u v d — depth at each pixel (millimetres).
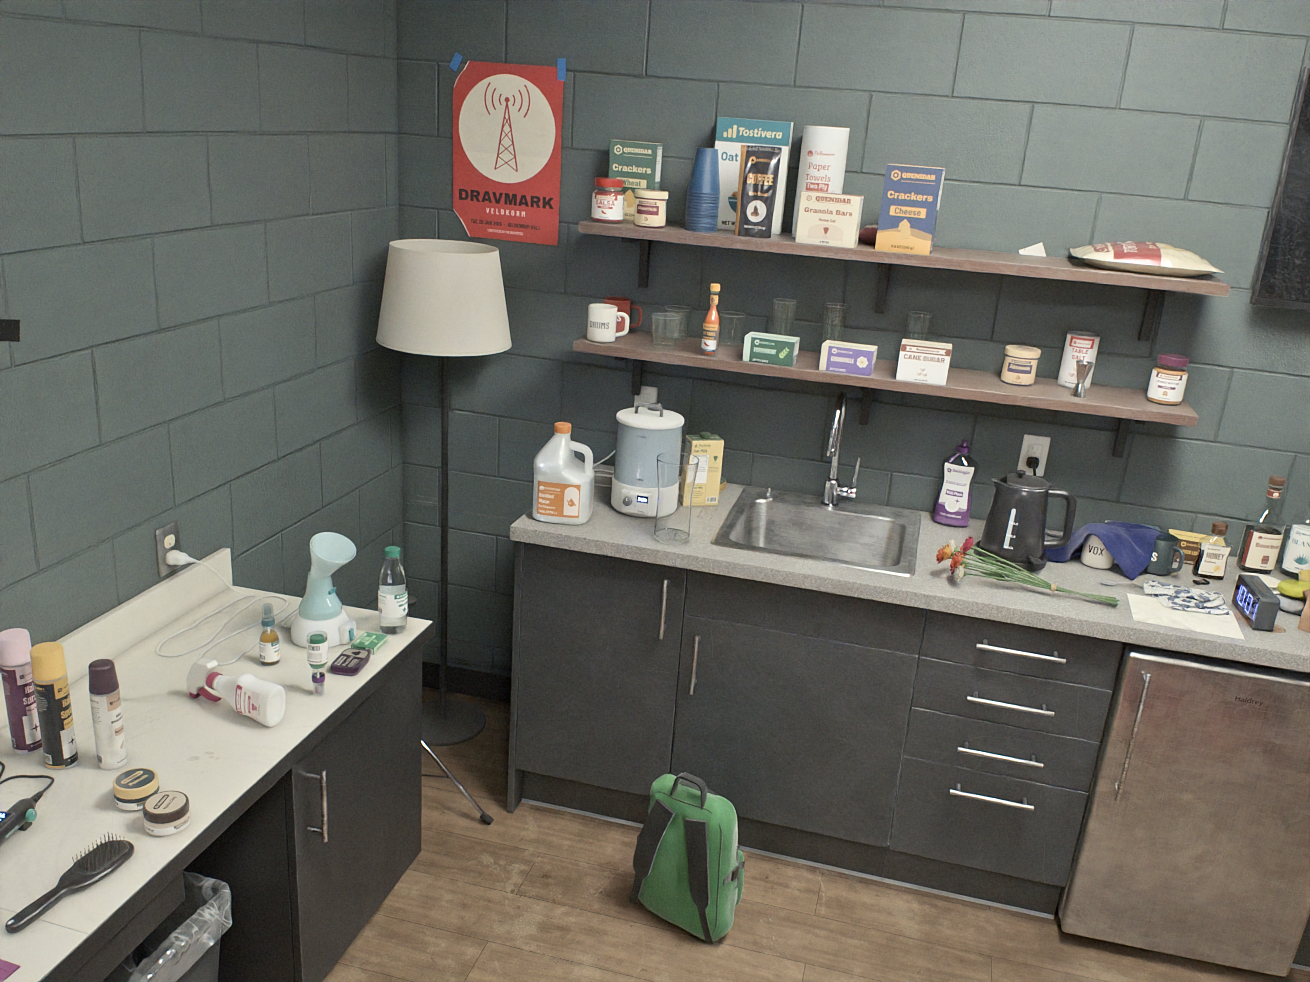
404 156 3263
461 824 3144
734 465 3316
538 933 2758
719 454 3075
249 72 2539
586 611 2934
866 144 2941
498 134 3168
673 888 2736
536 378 3384
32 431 2078
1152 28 2697
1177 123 2749
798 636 2805
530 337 3346
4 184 1921
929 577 2740
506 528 3577
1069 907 2817
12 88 1902
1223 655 2518
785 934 2820
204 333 2529
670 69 3003
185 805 1842
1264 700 2527
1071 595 2700
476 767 3413
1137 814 2691
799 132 2973
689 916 2733
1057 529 3142
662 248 3161
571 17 3023
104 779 1964
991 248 2948
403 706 2622
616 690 2989
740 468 3314
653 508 2978
